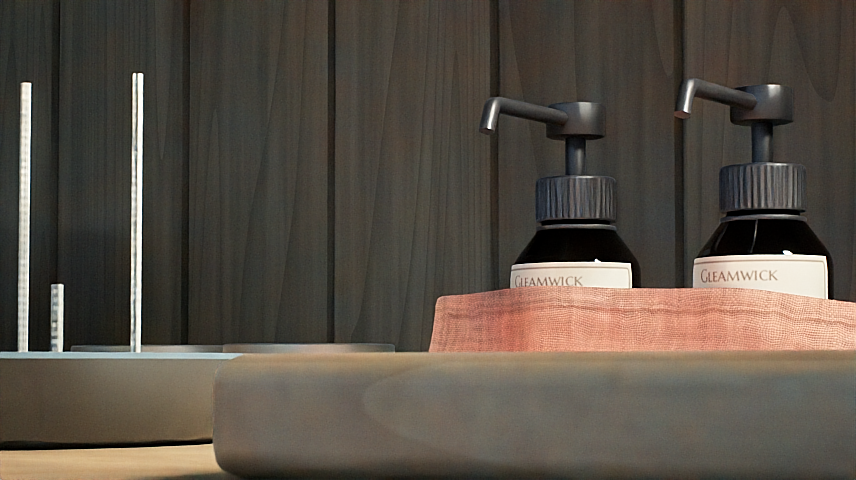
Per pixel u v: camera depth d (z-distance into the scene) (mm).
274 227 979
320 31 968
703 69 845
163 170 1023
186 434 350
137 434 341
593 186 695
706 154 842
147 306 1025
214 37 1007
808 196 814
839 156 807
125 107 1041
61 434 333
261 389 238
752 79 832
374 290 941
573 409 212
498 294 701
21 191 398
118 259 1039
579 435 212
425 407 224
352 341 947
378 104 944
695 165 845
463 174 914
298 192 971
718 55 841
